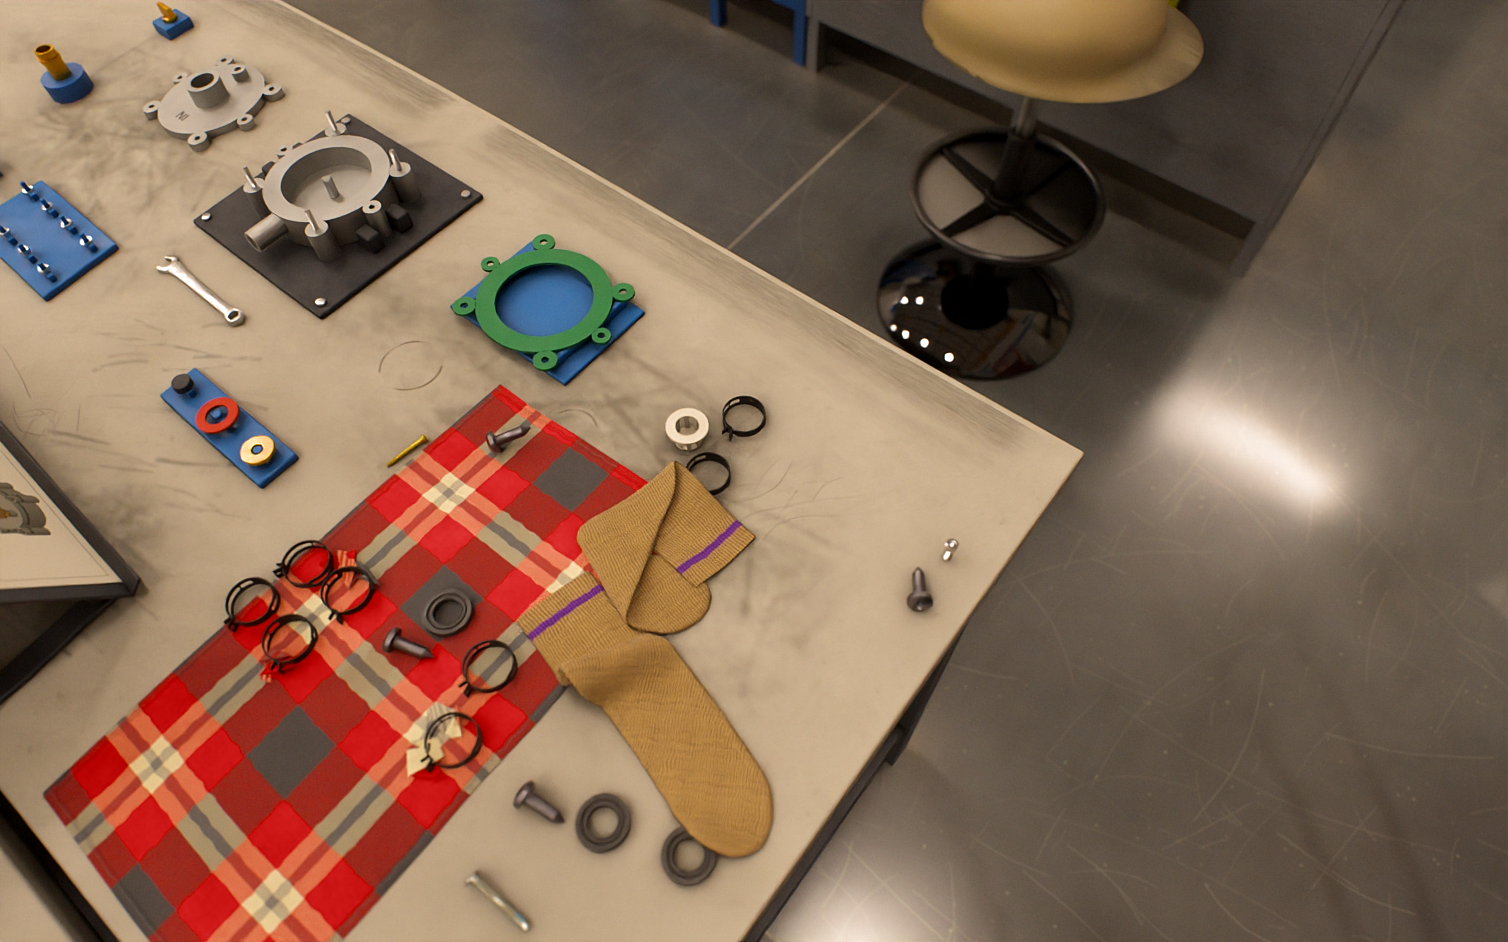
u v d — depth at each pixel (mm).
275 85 1049
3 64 1103
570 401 825
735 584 731
